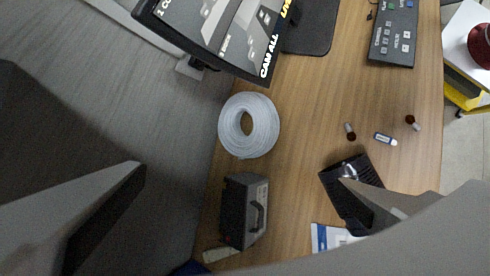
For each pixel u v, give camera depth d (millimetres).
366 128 369
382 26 488
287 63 465
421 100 403
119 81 126
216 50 194
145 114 159
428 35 507
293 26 520
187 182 193
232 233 139
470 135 881
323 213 244
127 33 150
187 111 258
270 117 338
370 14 543
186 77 274
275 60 346
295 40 492
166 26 122
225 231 137
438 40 496
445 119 957
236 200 184
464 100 831
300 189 275
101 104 90
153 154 147
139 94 157
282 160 314
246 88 416
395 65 444
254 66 275
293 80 437
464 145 849
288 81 435
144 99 164
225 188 193
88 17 89
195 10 162
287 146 336
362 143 348
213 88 351
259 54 292
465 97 840
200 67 292
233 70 225
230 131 302
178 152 202
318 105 400
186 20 149
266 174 287
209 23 185
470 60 605
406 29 491
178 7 138
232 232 140
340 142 349
